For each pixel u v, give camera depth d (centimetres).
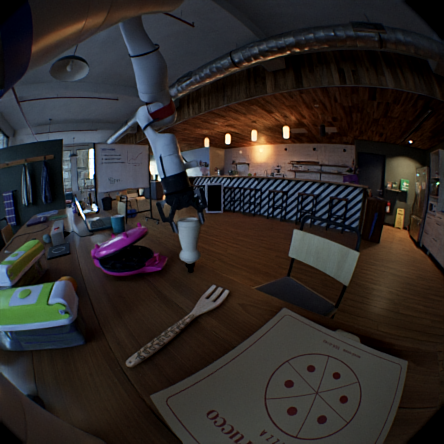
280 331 26.5
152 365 22.7
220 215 478.5
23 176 173.2
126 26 13.8
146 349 24.6
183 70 253.8
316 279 168.0
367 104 175.9
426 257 158.7
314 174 588.4
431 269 123.2
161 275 52.7
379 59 92.7
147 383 19.0
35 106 205.8
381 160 350.5
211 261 219.7
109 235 88.5
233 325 33.3
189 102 366.1
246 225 381.6
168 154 40.1
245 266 206.0
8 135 215.2
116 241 46.7
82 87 213.0
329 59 148.6
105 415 11.2
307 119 328.7
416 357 10.9
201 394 15.7
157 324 32.8
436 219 143.2
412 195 290.3
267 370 19.1
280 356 21.2
